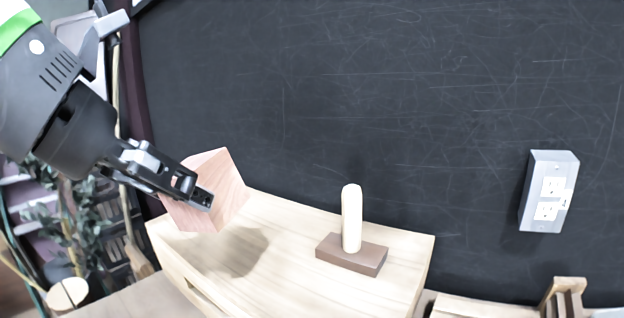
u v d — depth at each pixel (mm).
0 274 708
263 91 610
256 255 371
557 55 233
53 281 720
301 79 533
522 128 281
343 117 484
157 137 1119
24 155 118
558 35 227
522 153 282
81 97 159
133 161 160
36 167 684
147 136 1130
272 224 458
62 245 741
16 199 1015
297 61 532
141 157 164
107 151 168
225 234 433
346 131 484
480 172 330
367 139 458
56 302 421
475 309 249
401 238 362
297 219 467
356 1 427
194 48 779
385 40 407
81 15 1468
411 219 417
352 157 484
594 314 122
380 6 401
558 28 225
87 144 155
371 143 453
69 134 145
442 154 370
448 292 370
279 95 579
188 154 927
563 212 207
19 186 1056
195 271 337
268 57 582
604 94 185
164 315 370
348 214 318
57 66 136
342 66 468
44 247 1037
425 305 342
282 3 532
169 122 993
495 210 314
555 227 214
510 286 285
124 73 1181
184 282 396
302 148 561
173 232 438
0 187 896
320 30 485
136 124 1163
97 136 162
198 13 738
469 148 340
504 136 301
